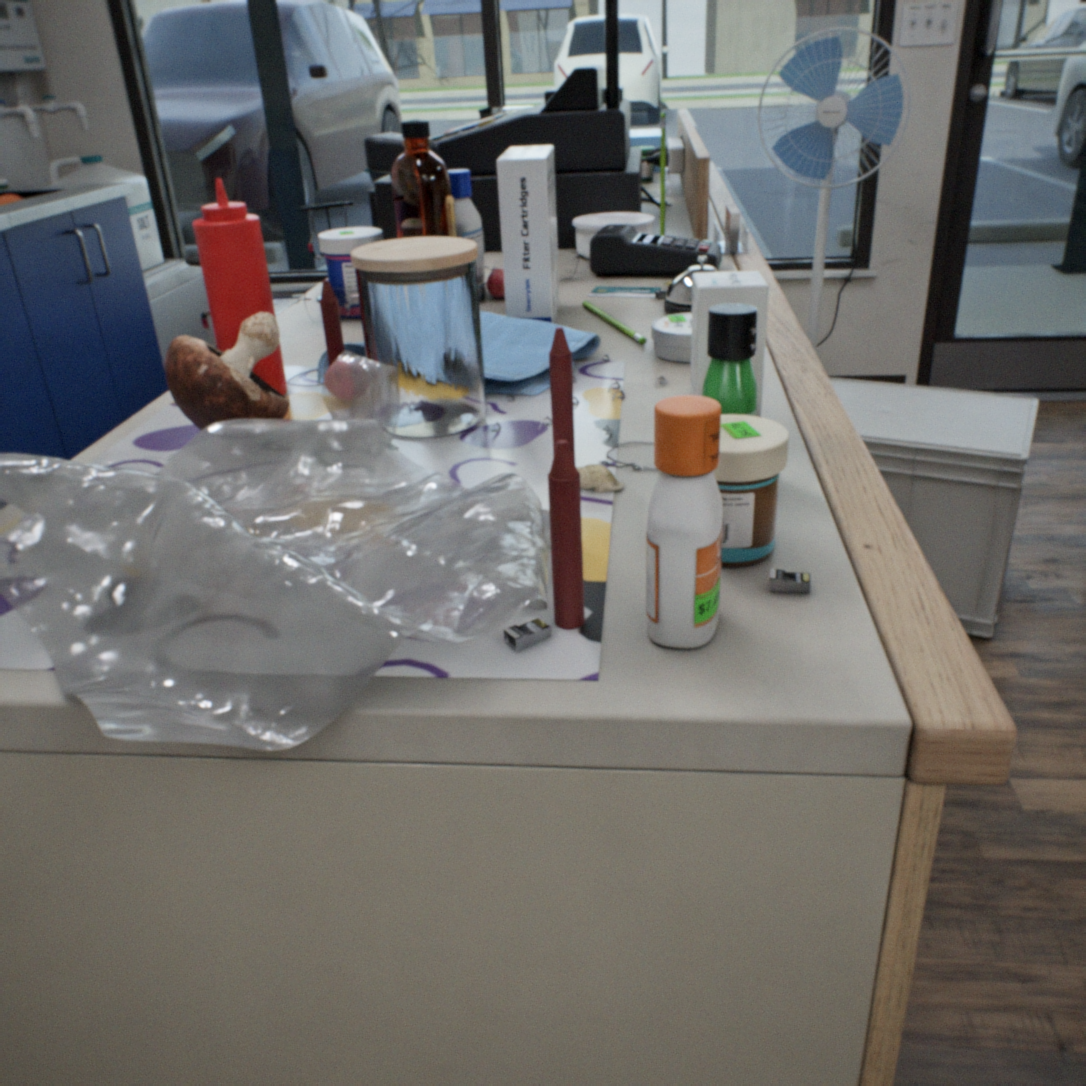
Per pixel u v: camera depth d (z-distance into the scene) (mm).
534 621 509
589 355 971
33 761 498
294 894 523
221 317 854
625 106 1571
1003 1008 1312
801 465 704
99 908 543
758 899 491
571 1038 553
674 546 469
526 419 817
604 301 1192
